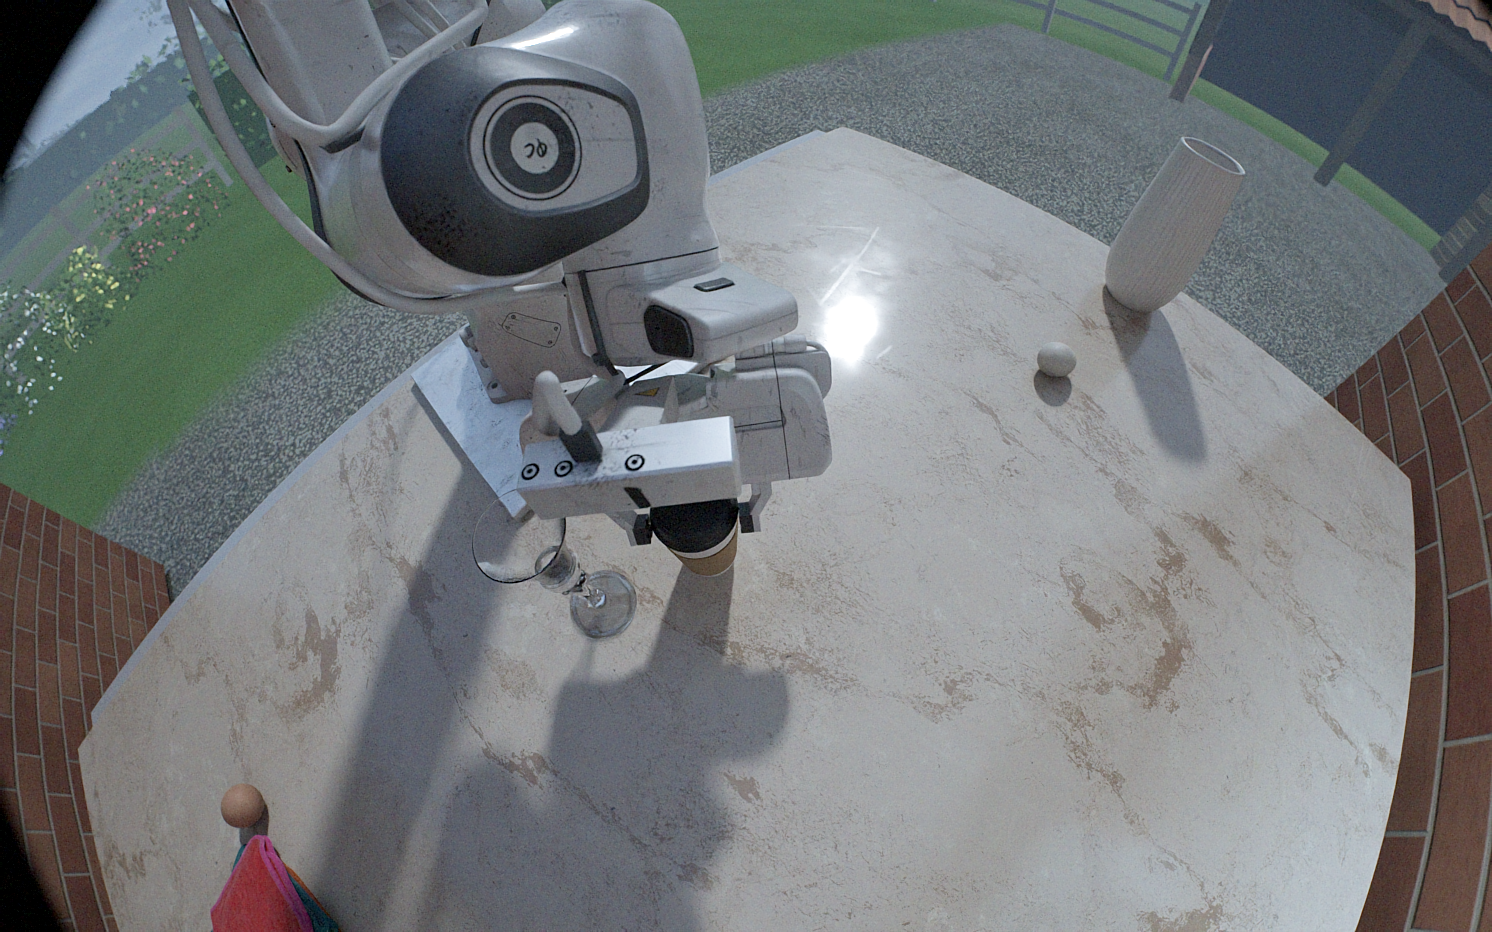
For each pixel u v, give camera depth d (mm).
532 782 337
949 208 723
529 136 130
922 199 733
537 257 159
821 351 286
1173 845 304
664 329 213
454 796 325
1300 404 551
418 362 561
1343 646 376
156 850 237
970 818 330
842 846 323
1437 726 299
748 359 283
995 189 768
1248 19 4362
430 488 465
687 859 316
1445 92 2760
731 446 184
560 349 472
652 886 305
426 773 332
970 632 403
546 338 453
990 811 332
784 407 287
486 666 381
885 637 402
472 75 110
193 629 366
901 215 704
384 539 435
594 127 147
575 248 173
